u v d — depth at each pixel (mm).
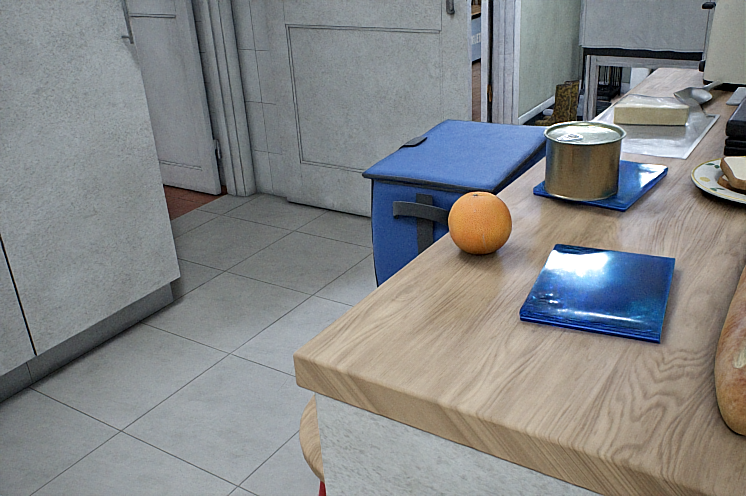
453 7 2777
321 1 3090
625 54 2831
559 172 996
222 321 2629
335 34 3127
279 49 3312
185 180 3888
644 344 695
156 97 3773
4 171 2058
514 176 1215
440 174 1183
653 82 1626
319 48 3201
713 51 1513
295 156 3512
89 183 2297
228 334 2546
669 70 1723
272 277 2922
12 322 2165
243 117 3635
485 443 623
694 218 951
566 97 4386
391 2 2912
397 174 1198
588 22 2839
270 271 2972
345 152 3348
